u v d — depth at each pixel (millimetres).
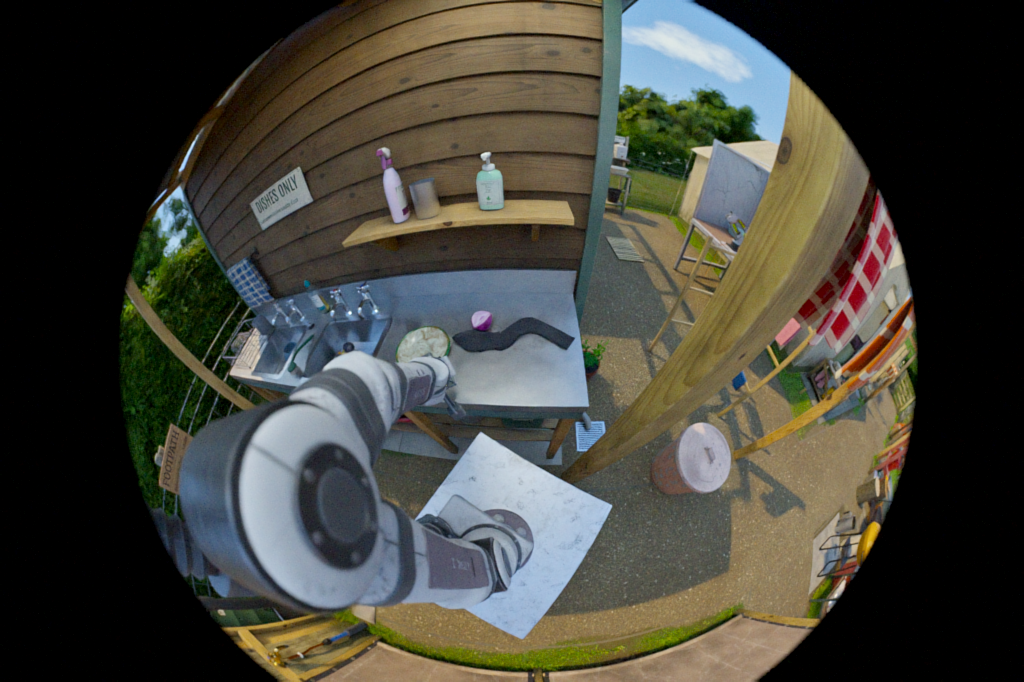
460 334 793
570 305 888
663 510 1147
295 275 823
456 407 413
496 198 546
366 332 957
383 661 394
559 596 904
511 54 249
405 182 570
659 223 3557
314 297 845
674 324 2035
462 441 1483
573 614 821
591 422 1532
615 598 854
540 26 164
